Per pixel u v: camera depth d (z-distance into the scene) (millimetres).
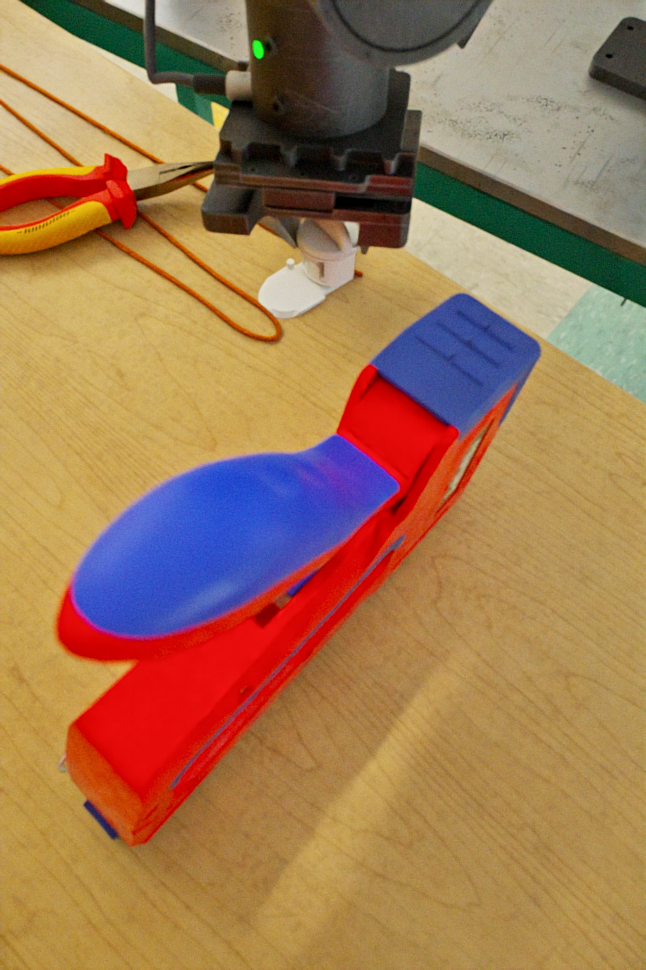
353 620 326
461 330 233
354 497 198
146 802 213
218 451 361
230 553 143
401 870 284
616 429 372
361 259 416
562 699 313
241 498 153
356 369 384
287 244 420
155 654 138
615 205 461
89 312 396
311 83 258
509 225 497
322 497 177
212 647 226
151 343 388
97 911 275
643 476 360
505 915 278
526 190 465
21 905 276
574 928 276
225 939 272
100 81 477
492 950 273
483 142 483
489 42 528
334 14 181
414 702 311
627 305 1307
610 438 369
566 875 284
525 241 500
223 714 225
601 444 368
